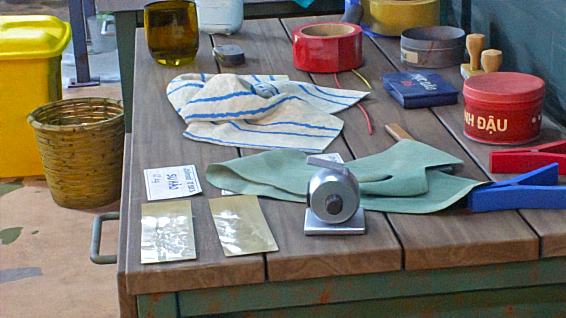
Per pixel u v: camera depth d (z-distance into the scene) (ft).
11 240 9.271
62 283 8.443
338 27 5.099
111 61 14.897
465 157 3.793
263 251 3.107
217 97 4.225
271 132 4.109
